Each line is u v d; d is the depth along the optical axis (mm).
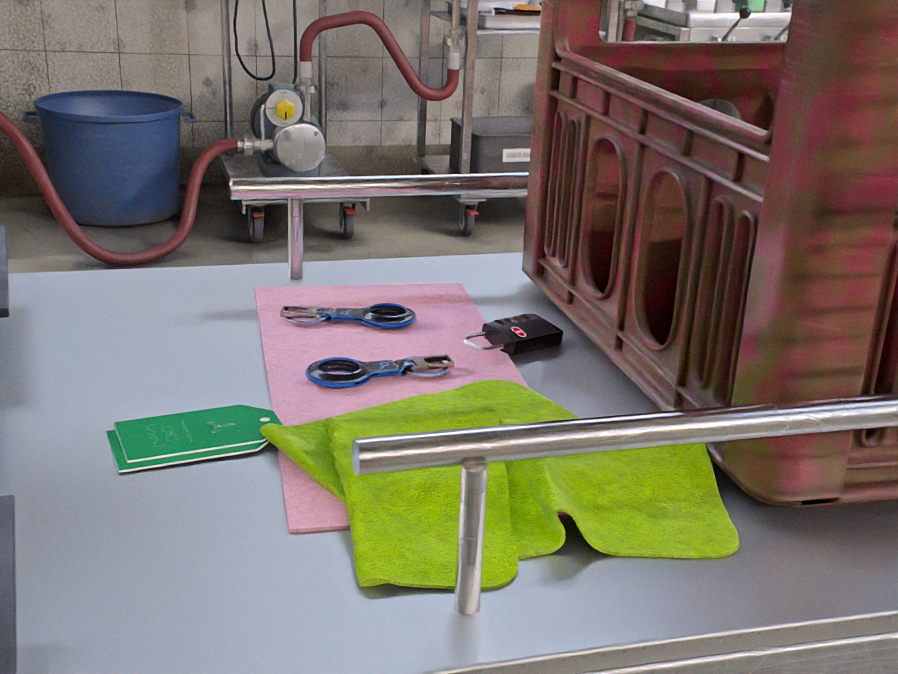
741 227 607
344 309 838
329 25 3048
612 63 893
